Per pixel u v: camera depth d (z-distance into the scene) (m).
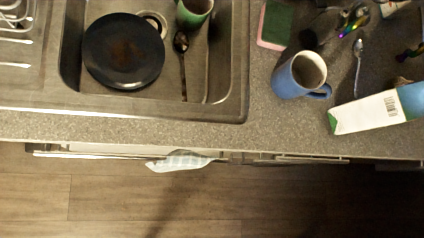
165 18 0.841
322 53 0.762
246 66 0.705
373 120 0.603
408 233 1.796
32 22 0.594
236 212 1.582
